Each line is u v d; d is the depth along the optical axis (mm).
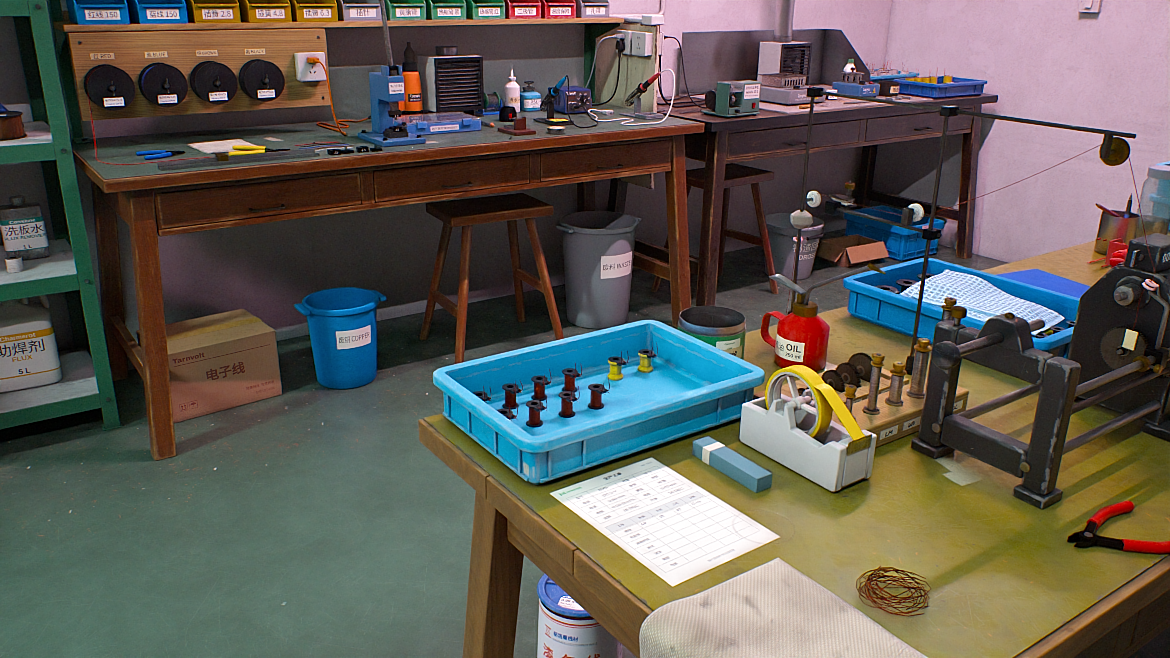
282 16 2901
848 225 4791
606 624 1097
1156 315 1194
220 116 3117
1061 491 1058
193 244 3188
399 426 2827
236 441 2720
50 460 2598
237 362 2895
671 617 849
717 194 3577
